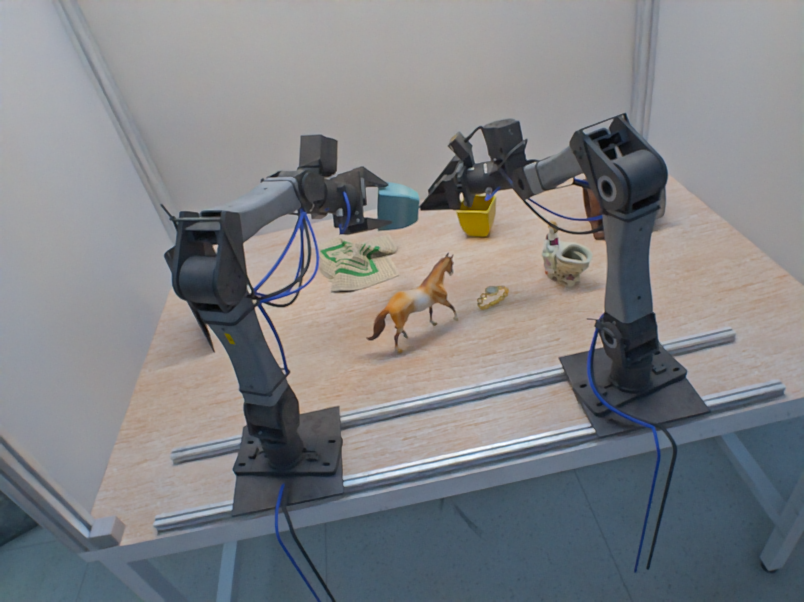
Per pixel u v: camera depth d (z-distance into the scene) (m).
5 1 1.027
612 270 0.818
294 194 0.863
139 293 1.330
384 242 1.496
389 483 0.902
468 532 1.589
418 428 0.983
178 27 1.299
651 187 0.725
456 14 1.358
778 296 1.072
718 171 1.281
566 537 1.523
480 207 1.448
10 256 0.904
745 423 0.926
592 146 0.735
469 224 1.401
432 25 1.367
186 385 1.187
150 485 0.989
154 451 1.053
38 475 0.808
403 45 1.388
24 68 1.049
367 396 1.066
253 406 0.870
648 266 0.819
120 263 1.270
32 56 1.083
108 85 1.319
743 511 1.483
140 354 1.270
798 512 1.169
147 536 0.905
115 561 0.945
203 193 1.562
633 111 1.554
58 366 0.967
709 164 1.311
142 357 1.277
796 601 1.287
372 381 1.096
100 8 1.252
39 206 1.011
